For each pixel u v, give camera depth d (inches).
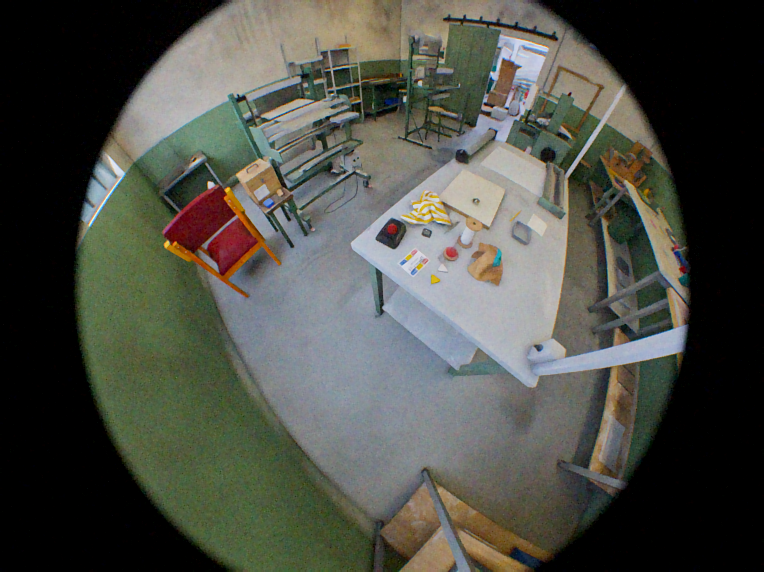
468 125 144.81
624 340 38.41
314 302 61.20
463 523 26.25
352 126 140.43
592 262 66.22
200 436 19.73
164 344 25.49
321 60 86.65
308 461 37.73
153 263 35.60
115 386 11.27
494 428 40.95
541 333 21.10
